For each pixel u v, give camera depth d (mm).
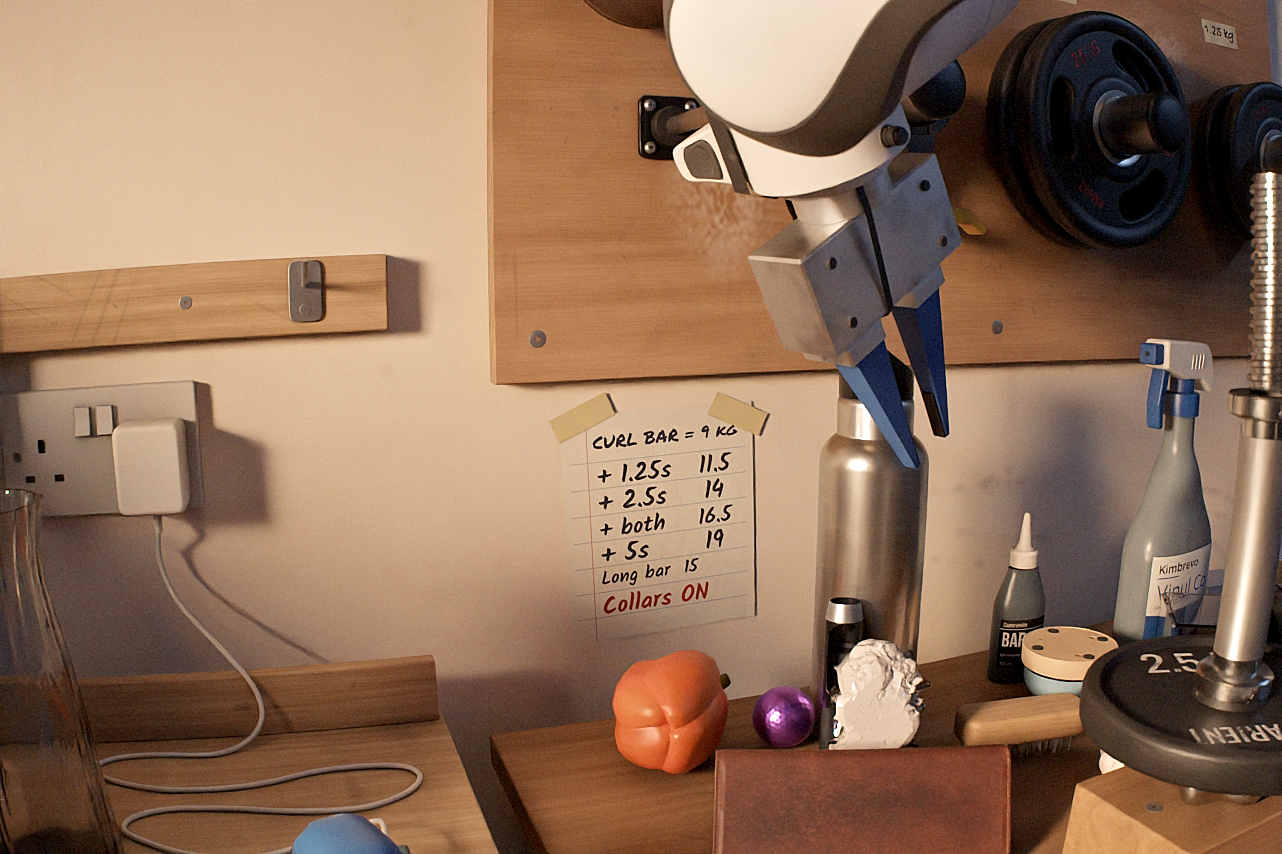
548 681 762
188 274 621
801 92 333
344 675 653
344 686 654
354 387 685
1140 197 813
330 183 659
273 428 671
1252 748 386
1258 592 422
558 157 688
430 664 671
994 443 861
